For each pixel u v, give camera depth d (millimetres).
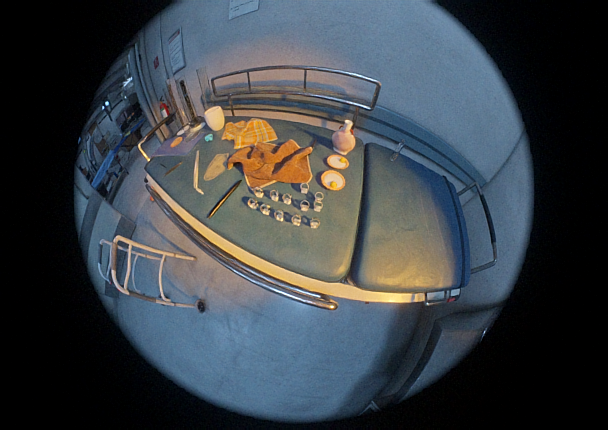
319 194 344
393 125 524
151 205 1036
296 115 709
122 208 851
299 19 237
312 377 298
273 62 461
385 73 356
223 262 235
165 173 361
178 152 441
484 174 317
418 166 457
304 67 388
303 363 409
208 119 455
